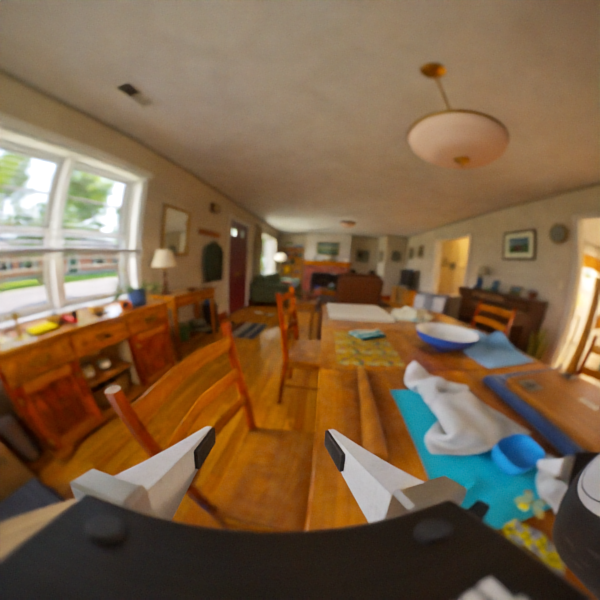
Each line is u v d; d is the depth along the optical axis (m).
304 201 3.362
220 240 3.148
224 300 3.550
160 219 1.787
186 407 1.215
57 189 0.732
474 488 0.167
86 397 0.743
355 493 0.055
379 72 0.546
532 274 1.780
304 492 0.391
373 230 5.682
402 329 1.119
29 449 0.342
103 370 1.007
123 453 0.684
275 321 3.565
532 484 0.118
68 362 0.687
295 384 1.656
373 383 0.566
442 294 2.111
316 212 4.112
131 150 1.146
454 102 0.636
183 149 1.469
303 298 2.811
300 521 0.287
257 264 4.924
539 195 1.386
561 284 1.333
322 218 4.656
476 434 0.276
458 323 1.263
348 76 0.621
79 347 0.761
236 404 0.569
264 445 0.581
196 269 2.601
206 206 2.567
